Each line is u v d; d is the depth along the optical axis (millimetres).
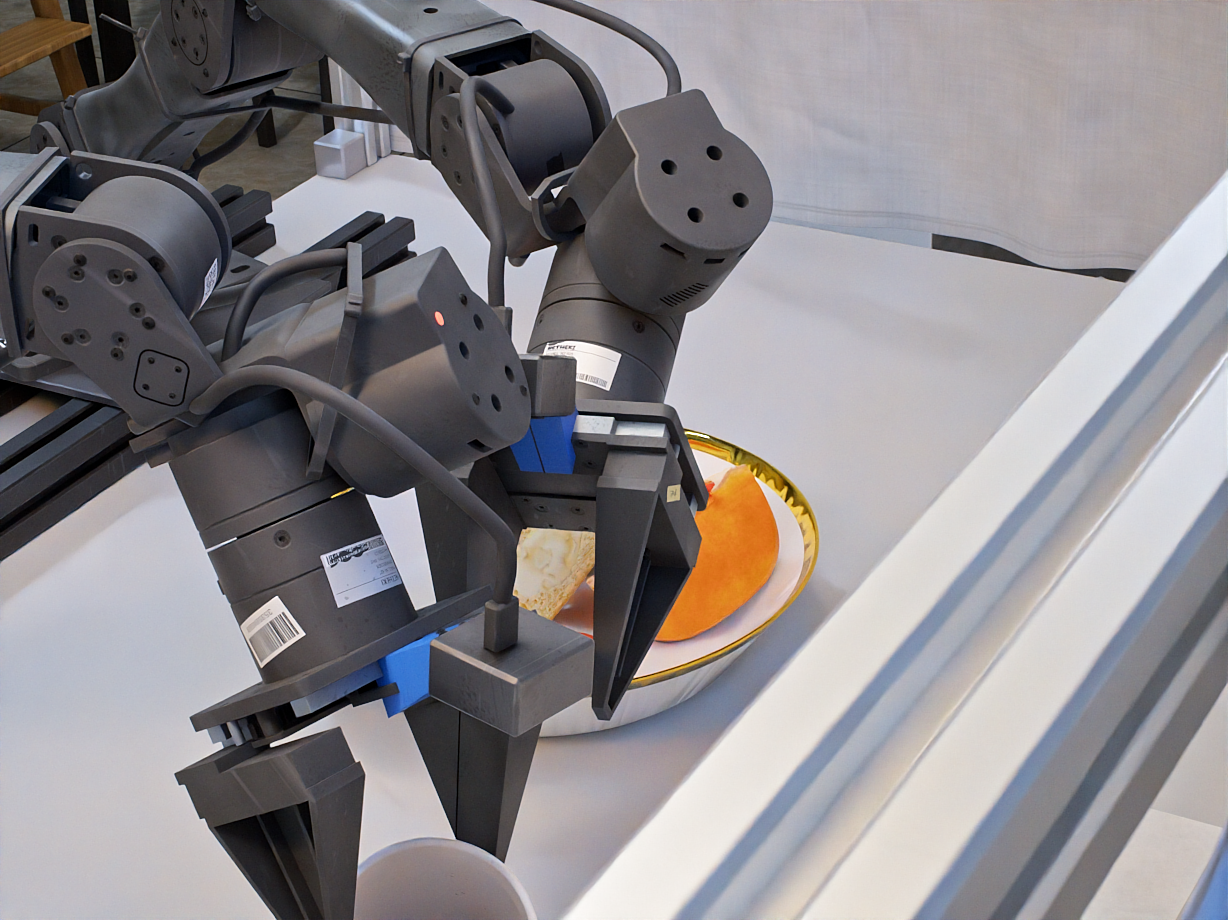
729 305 1697
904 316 1670
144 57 1375
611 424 1033
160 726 1293
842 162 1780
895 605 268
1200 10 1603
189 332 896
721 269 1038
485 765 987
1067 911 261
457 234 1821
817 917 224
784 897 237
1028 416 303
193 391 905
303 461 930
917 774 242
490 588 967
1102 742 260
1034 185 1711
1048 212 1710
